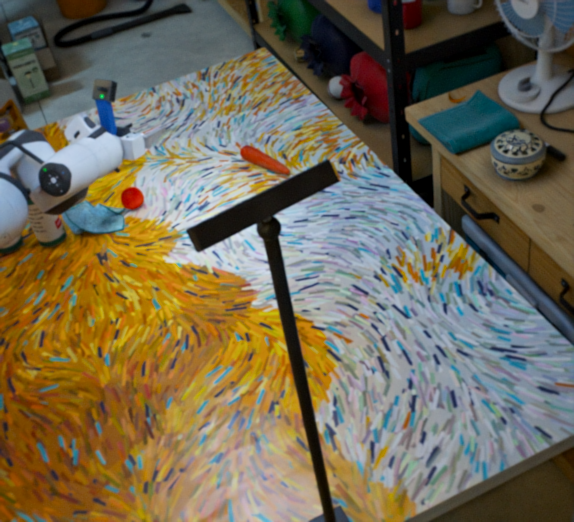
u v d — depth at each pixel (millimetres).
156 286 1816
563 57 2133
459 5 2148
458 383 1505
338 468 1412
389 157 2433
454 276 1705
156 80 4001
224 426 1512
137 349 1685
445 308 1644
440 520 2114
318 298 1716
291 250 1838
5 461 1526
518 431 1413
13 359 1716
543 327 1572
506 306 1624
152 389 1601
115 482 1457
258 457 1452
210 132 2236
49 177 1592
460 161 1887
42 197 1650
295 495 1386
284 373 1582
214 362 1629
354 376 1552
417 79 2268
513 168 1760
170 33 4346
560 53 2149
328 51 2694
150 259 1886
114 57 4240
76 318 1779
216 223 846
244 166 2098
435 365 1543
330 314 1678
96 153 1653
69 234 1998
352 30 2230
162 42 4284
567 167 1807
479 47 2237
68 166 1585
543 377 1488
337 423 1480
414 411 1475
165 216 1994
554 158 1837
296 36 2962
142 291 1811
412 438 1434
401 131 2204
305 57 2799
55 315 1795
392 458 1411
